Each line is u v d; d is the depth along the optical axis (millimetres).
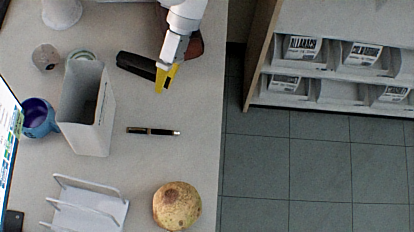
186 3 992
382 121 2280
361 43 1778
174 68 1122
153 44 1312
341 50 1817
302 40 1782
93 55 1266
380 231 2048
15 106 954
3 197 906
